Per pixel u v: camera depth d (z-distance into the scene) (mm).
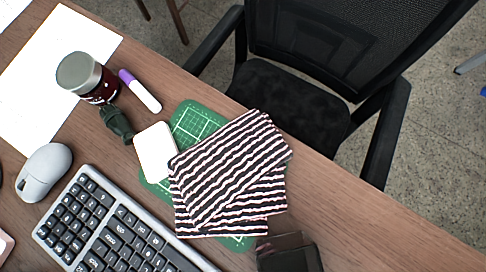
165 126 347
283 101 694
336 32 520
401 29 428
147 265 293
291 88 703
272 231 309
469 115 1046
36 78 414
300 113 679
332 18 500
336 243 297
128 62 405
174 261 292
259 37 664
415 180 995
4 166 374
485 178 970
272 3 544
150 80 391
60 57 421
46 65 419
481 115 1040
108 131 373
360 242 295
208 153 303
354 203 308
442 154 1012
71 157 356
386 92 509
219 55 1260
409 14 405
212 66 1246
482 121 1033
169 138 341
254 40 675
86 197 325
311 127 664
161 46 1314
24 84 413
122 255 298
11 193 360
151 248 300
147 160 335
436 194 972
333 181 318
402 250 288
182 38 1248
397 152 1033
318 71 660
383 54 485
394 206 302
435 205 961
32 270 326
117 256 299
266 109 692
